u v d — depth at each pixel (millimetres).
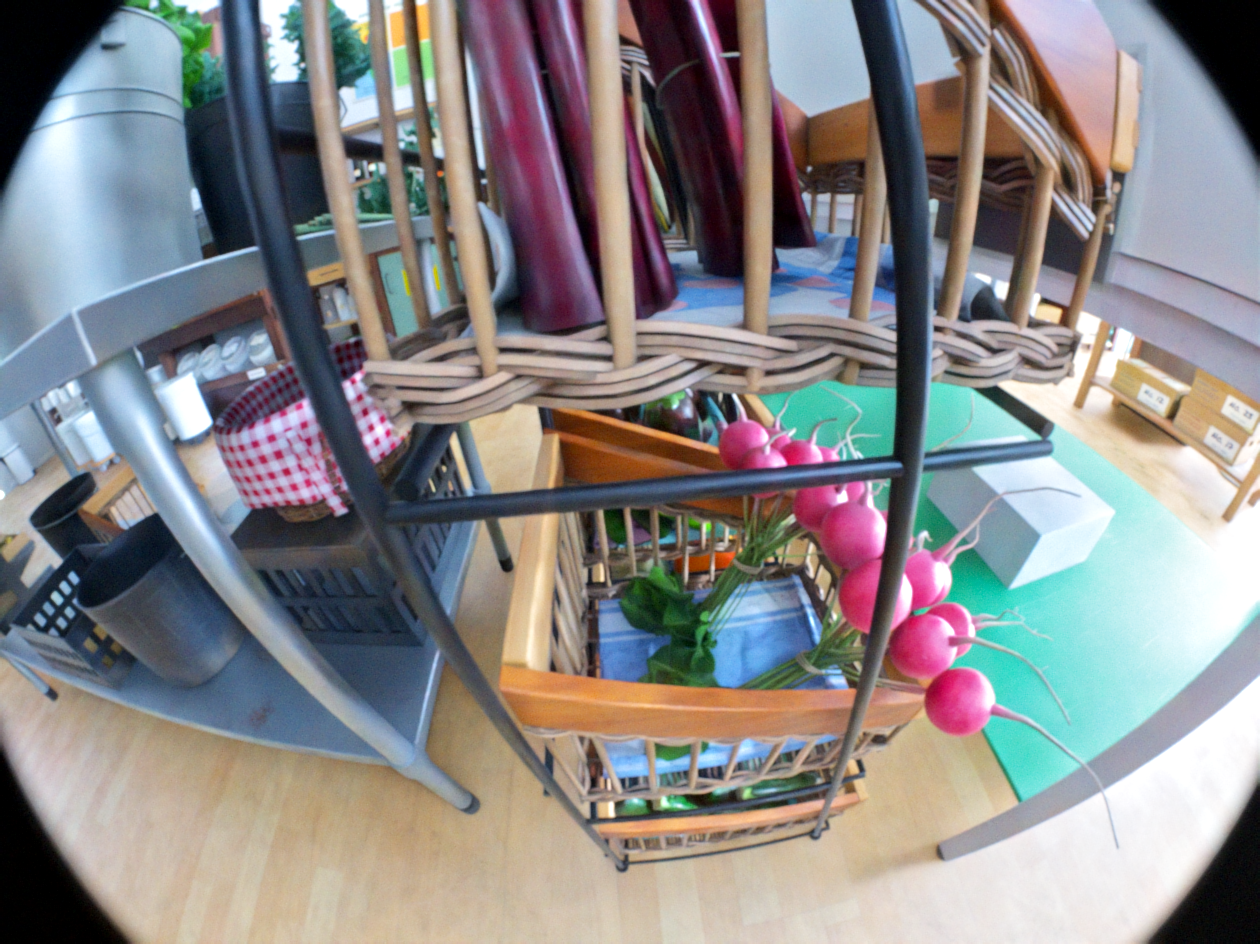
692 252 287
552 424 425
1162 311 202
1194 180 129
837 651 294
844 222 703
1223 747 366
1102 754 253
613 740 230
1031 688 512
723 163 156
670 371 108
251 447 437
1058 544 633
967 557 777
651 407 611
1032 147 73
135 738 596
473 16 78
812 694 237
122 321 154
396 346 110
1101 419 1691
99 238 161
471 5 76
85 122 109
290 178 438
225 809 536
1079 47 51
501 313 155
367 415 560
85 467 2105
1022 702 497
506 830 610
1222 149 96
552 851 581
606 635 460
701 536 550
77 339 125
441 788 538
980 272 420
